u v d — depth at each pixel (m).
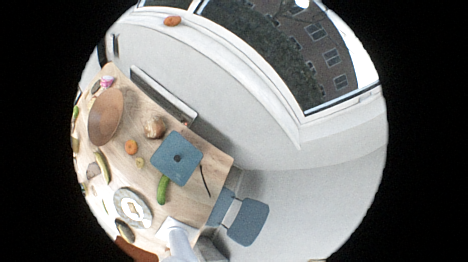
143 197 0.230
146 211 0.203
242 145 0.771
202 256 0.353
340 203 0.206
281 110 0.405
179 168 0.293
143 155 0.288
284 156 0.657
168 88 0.526
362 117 0.127
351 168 0.265
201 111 0.607
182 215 0.298
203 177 0.410
